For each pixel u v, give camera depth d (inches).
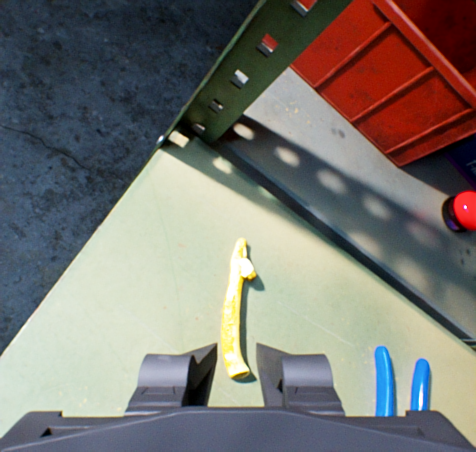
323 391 5.72
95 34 49.57
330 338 13.96
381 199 17.61
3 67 42.74
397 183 18.53
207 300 12.08
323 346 13.71
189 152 13.35
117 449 4.33
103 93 47.70
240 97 11.41
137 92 50.08
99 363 10.11
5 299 36.57
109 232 11.23
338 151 17.13
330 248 15.22
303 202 15.24
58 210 41.18
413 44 13.92
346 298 14.87
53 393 9.44
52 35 46.66
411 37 13.76
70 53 47.12
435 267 18.08
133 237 11.53
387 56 14.83
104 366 10.15
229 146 14.27
